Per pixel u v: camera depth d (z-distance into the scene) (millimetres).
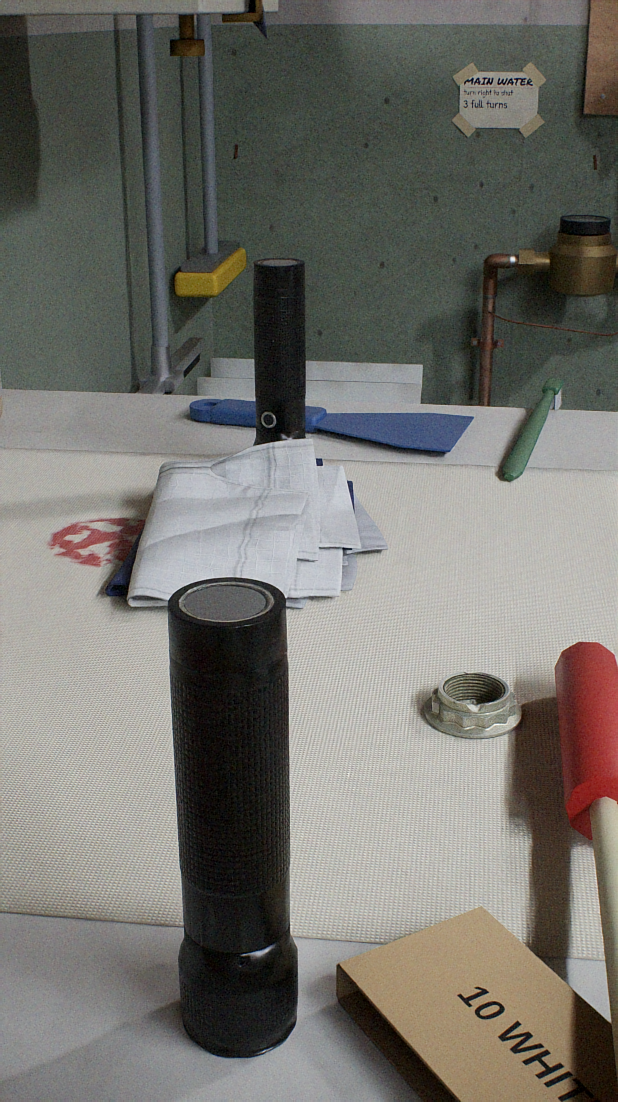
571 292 2115
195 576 616
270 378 735
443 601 620
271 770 321
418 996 352
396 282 2305
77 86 1554
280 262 723
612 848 397
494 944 371
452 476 782
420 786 473
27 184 1409
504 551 675
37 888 418
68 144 1535
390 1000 350
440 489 761
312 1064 349
